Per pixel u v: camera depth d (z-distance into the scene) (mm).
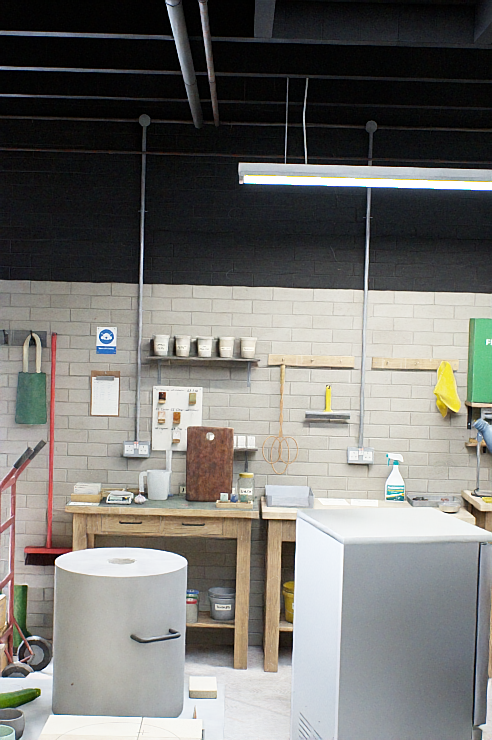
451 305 6109
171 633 2779
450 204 6085
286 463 6082
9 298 6111
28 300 6111
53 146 6074
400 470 6149
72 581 2737
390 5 4338
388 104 5584
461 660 4168
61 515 6163
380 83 5579
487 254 6096
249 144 6072
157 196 6085
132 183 6082
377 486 6153
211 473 5900
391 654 4099
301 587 4530
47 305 6112
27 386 6063
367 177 5101
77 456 6148
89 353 6123
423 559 4111
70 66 4964
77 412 6138
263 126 6068
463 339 6117
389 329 6115
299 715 4526
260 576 6176
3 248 6099
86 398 6134
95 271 6103
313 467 6149
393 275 6102
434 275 6102
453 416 6136
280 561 5704
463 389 6129
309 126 6047
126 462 6149
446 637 4148
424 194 6082
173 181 6081
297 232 6093
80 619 2725
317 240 6094
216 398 6133
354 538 4042
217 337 6118
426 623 4126
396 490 6054
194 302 6110
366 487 6154
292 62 4961
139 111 6065
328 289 6106
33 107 6065
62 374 6128
